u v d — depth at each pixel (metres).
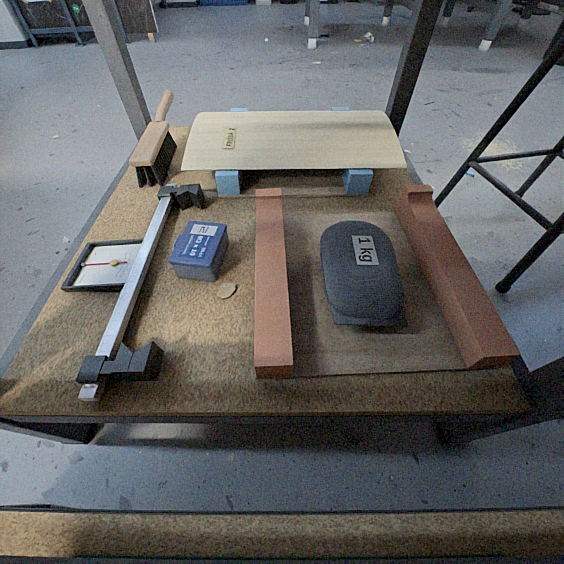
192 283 0.394
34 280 0.673
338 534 0.286
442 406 0.291
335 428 0.470
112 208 0.502
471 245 0.737
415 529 0.288
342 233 0.368
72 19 2.020
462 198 0.864
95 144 1.104
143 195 0.525
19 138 1.151
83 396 0.281
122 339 0.341
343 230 0.371
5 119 1.278
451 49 1.958
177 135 0.678
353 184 0.496
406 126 1.179
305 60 1.791
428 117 1.236
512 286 0.652
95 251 0.427
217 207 0.500
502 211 0.824
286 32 2.306
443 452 0.447
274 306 0.319
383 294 0.314
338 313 0.325
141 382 0.308
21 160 1.036
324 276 0.359
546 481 0.421
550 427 0.467
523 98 0.555
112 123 1.225
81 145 1.101
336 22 2.557
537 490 0.414
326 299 0.369
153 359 0.302
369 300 0.313
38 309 0.390
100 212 0.523
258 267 0.353
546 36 2.243
